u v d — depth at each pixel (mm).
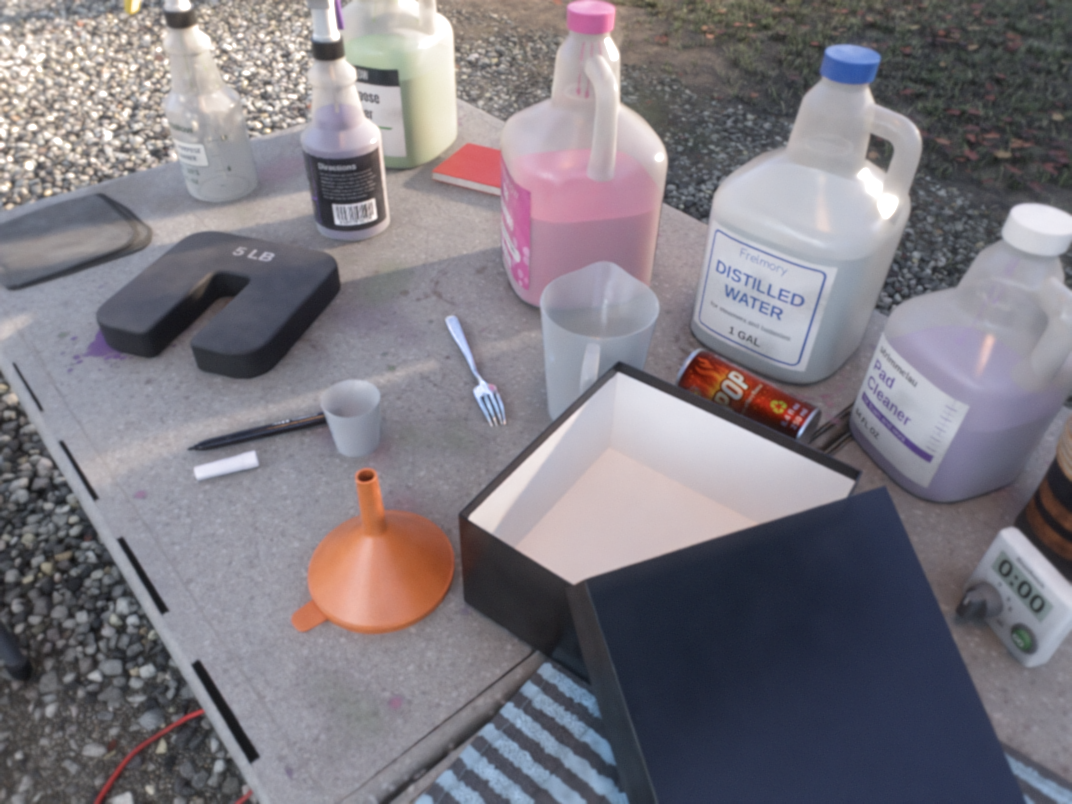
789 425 680
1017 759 512
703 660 438
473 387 775
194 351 764
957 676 463
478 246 964
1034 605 543
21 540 1563
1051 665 567
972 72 3534
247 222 995
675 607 445
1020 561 548
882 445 691
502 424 736
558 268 828
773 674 443
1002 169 2815
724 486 650
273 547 630
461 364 800
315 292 832
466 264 935
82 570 1504
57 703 1306
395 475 688
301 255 877
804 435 710
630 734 423
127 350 795
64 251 930
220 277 858
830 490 586
